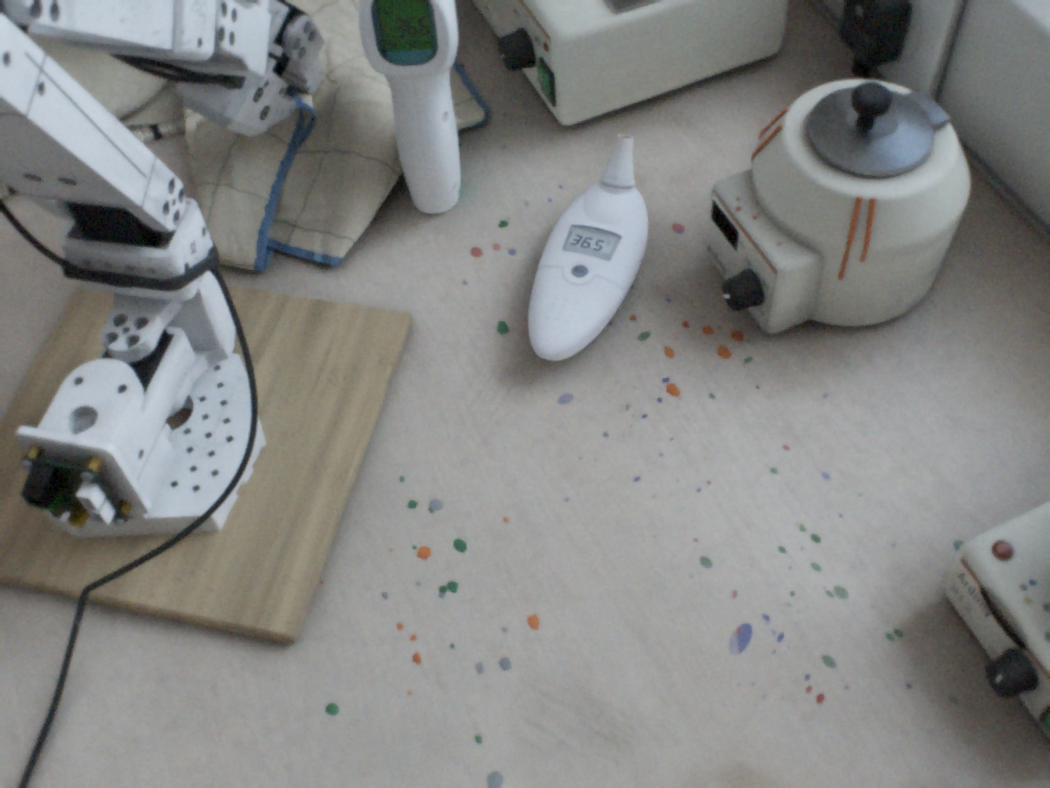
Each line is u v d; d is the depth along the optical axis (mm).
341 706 483
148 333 494
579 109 662
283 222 638
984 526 517
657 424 557
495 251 627
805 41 717
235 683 491
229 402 547
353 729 477
